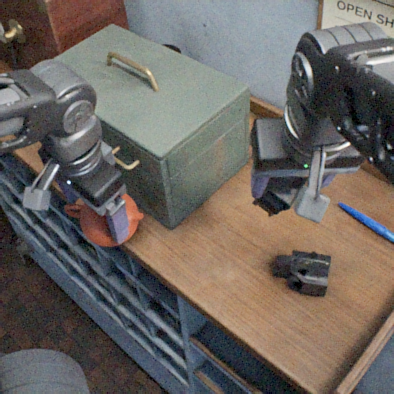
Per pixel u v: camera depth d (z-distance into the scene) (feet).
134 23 3.615
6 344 5.573
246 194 2.638
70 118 1.593
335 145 1.301
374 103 0.801
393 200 2.386
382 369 3.544
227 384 3.258
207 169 2.510
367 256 2.198
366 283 2.100
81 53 2.910
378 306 2.003
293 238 2.374
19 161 3.314
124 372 5.071
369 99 0.819
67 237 3.954
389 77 0.851
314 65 1.045
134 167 2.464
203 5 2.919
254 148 1.520
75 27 3.117
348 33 1.037
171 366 3.935
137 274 3.008
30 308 5.881
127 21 3.395
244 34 2.792
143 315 3.733
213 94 2.407
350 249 2.250
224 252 2.406
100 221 2.325
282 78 2.755
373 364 3.617
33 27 3.215
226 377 3.298
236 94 2.376
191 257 2.427
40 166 3.118
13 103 1.428
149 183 2.430
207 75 2.526
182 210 2.539
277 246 2.362
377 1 1.935
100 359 5.235
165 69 2.632
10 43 3.445
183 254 2.449
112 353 5.262
